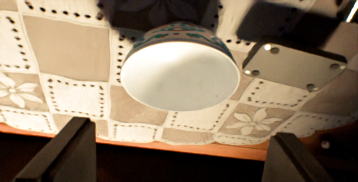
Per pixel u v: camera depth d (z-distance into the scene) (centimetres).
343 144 55.9
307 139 54.7
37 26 32.8
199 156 97.2
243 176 93.1
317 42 32.9
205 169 92.1
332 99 43.1
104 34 33.5
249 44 33.8
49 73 40.0
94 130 10.1
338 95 42.2
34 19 32.0
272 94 41.8
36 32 33.6
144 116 48.8
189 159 95.0
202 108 34.1
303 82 33.0
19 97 45.3
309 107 44.6
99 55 36.6
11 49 35.6
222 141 56.0
